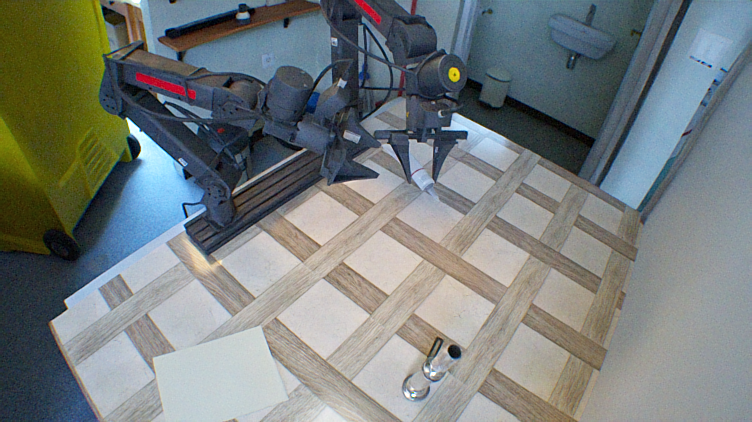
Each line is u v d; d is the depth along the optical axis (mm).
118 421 495
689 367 351
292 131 624
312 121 615
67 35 1275
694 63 1105
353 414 577
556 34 2220
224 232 782
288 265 779
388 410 587
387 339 684
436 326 713
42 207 1309
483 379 640
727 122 621
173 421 516
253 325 672
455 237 884
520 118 2901
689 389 326
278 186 900
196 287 711
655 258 720
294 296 728
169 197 1907
